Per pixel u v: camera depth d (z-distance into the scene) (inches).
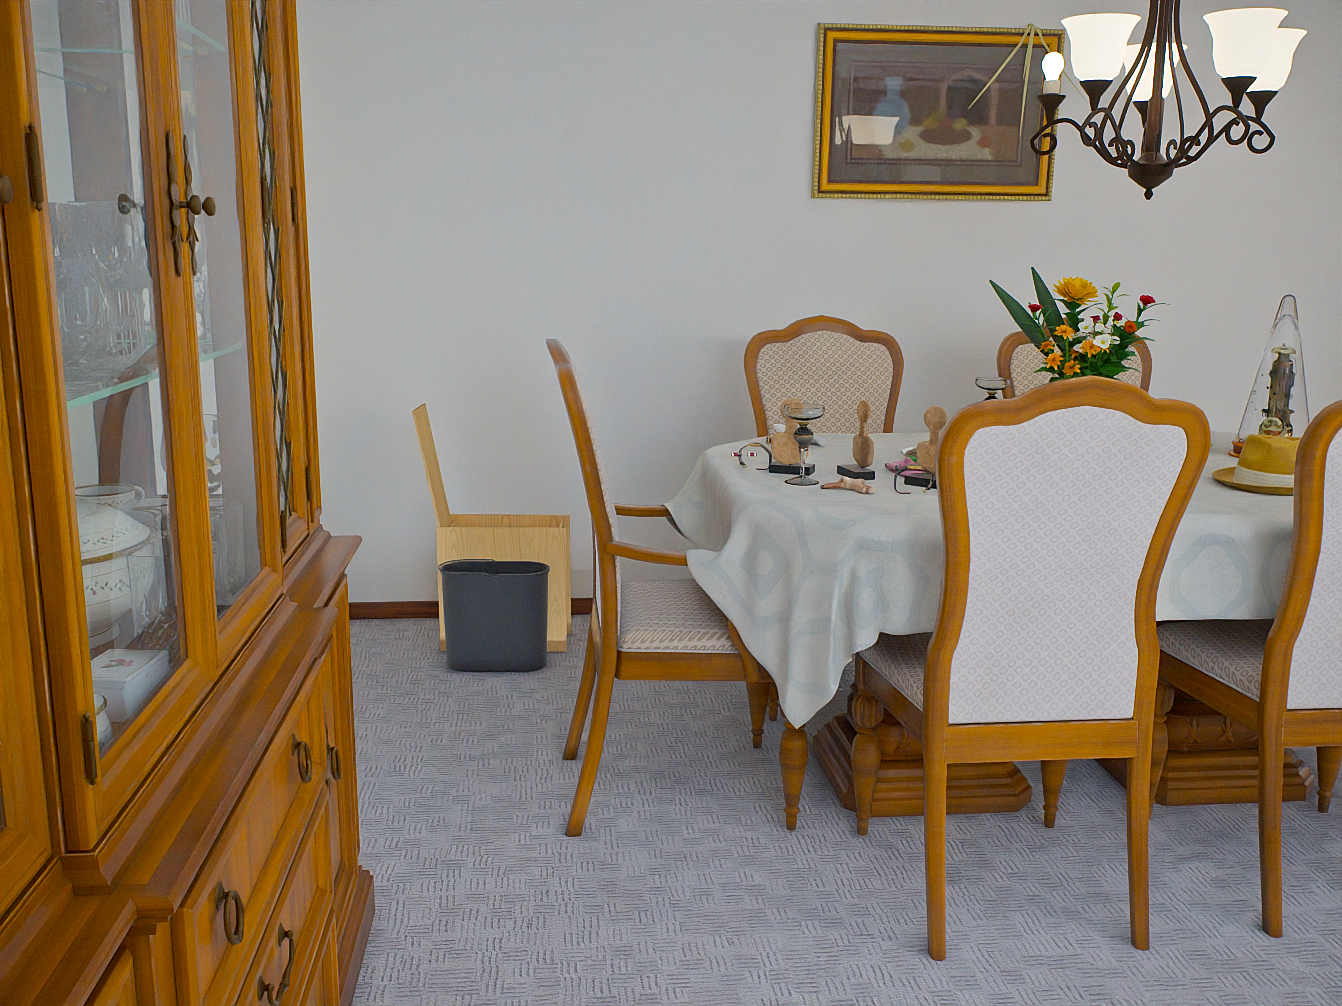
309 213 163.10
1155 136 107.90
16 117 37.19
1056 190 172.38
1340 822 115.62
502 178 164.64
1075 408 84.91
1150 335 178.02
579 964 91.89
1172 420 85.87
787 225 169.65
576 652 161.37
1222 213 175.42
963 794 116.60
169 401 52.74
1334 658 95.57
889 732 117.63
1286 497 108.53
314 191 162.60
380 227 164.35
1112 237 174.54
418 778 123.30
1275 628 95.02
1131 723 93.91
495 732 134.96
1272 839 96.39
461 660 153.19
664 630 109.29
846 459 125.57
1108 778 124.70
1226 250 176.58
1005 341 151.37
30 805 39.98
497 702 143.71
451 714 139.96
